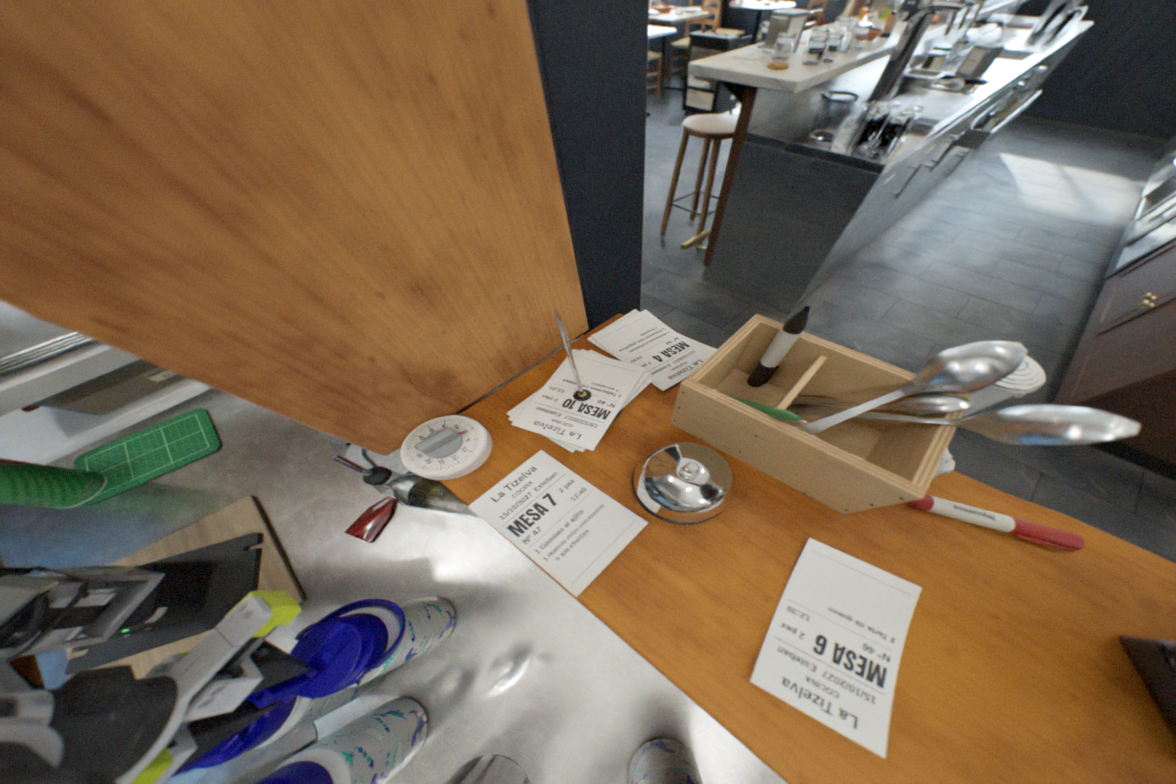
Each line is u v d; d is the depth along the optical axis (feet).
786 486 1.028
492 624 1.473
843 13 13.537
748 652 0.800
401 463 1.652
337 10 0.448
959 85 5.667
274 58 0.439
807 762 0.697
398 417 1.003
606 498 1.003
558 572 0.887
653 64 14.891
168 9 0.371
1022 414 0.679
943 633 0.820
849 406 1.097
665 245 7.990
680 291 7.036
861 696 0.748
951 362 0.821
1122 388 4.221
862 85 5.874
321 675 0.964
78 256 0.437
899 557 0.916
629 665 1.392
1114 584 0.878
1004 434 0.686
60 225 0.414
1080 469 4.802
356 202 0.597
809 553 0.908
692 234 8.256
